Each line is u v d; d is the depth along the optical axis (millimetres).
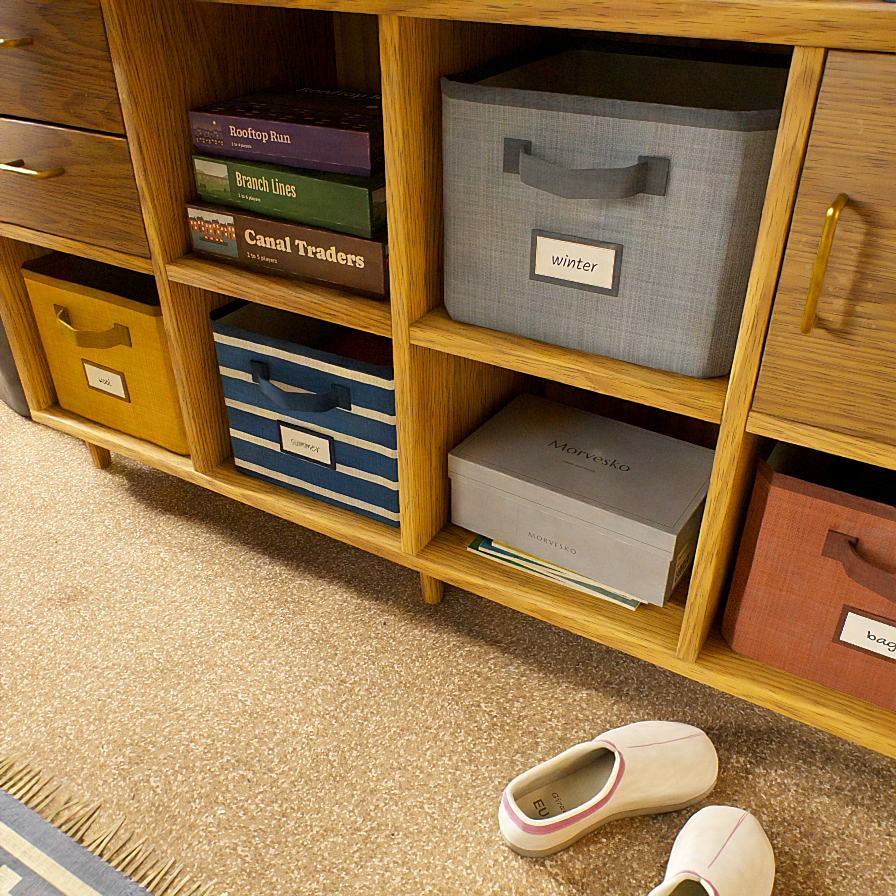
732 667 965
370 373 1052
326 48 1255
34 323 1384
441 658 1140
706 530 875
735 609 957
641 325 837
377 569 1289
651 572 988
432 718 1057
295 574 1280
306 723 1051
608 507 984
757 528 891
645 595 1009
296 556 1314
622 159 771
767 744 1026
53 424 1428
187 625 1191
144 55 993
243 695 1087
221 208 1060
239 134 1010
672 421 1283
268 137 994
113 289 1478
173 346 1172
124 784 979
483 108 813
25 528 1371
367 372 1053
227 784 979
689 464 1057
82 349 1325
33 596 1239
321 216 987
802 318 691
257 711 1066
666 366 846
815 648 918
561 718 1058
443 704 1076
